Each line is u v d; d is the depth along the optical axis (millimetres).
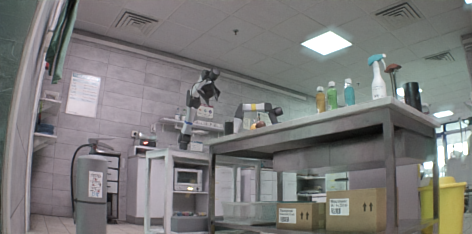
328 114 1422
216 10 3637
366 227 1294
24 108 719
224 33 4205
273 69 5449
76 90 3696
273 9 3619
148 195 2149
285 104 6270
